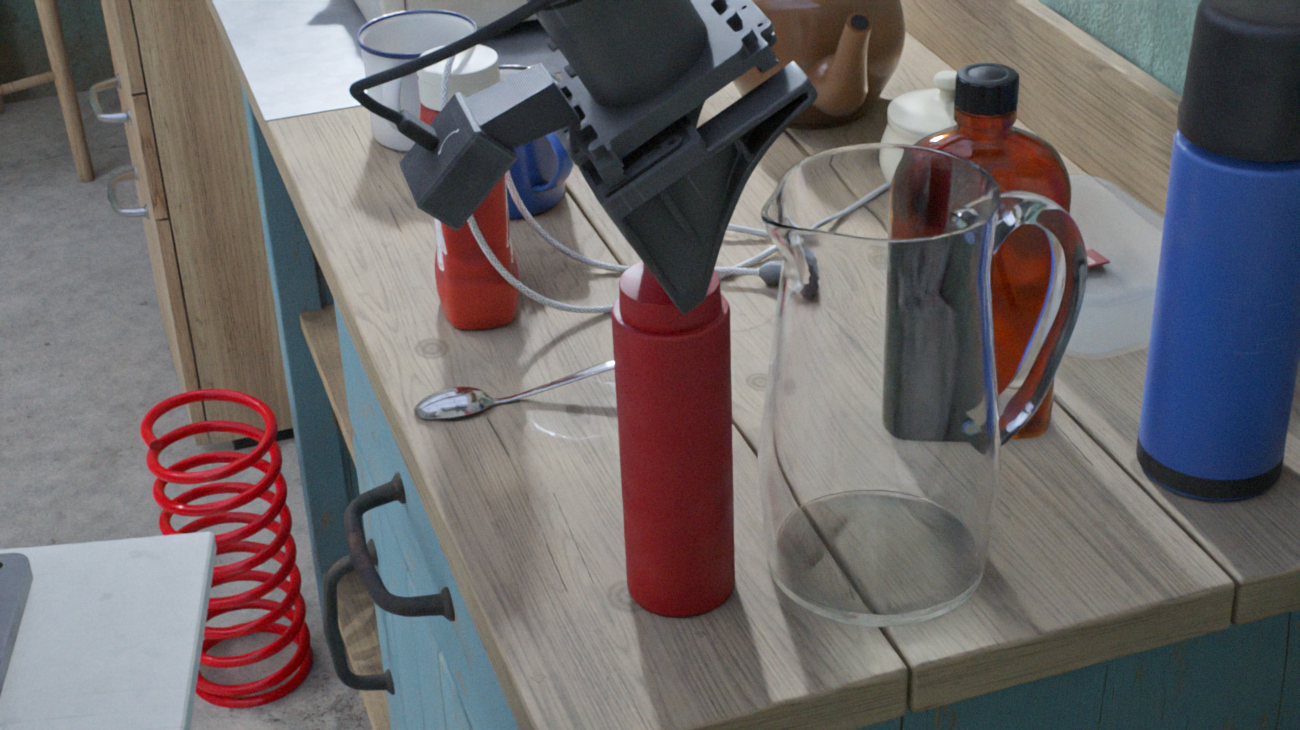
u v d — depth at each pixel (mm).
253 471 2601
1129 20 1295
